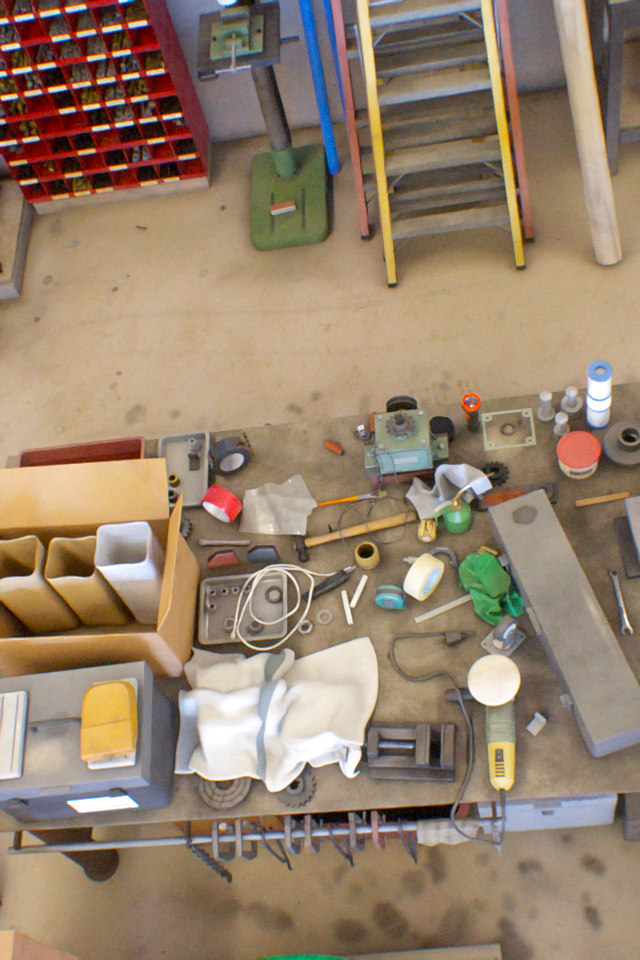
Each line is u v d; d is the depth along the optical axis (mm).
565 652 2907
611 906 3450
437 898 3557
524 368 4490
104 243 5280
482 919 3501
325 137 5068
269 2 4365
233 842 3267
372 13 3892
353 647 3160
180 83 4917
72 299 5140
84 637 3002
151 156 5148
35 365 4984
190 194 5335
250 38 4259
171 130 5084
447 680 3066
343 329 4759
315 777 3001
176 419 4689
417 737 2929
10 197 5421
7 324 5139
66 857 3848
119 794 2861
